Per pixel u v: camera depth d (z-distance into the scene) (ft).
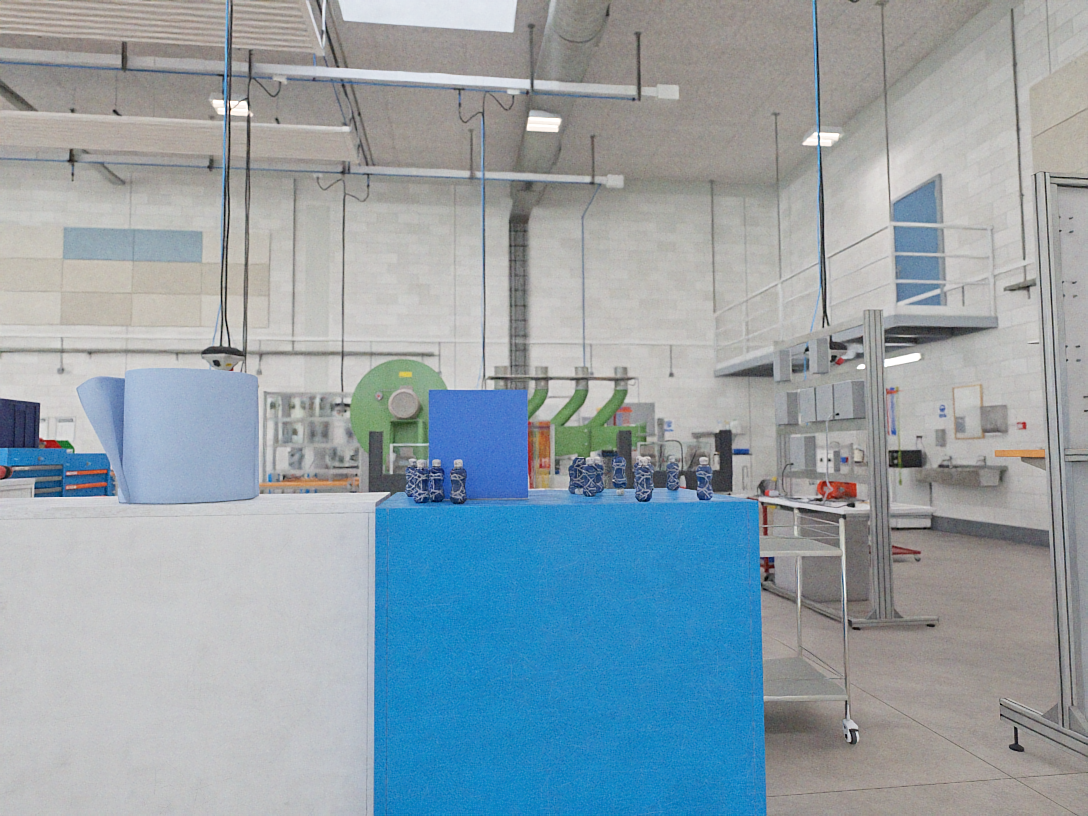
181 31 24.461
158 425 6.222
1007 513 27.217
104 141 33.112
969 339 29.218
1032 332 26.038
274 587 6.150
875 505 14.312
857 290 37.316
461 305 43.911
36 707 5.849
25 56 26.756
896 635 13.645
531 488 24.236
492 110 36.586
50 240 40.916
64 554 5.948
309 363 42.495
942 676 11.175
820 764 8.093
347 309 42.990
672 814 5.824
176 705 5.990
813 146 41.238
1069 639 7.755
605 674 5.823
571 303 44.830
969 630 13.975
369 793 6.149
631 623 5.876
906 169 33.275
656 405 45.149
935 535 29.193
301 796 6.075
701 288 46.020
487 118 37.461
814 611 15.715
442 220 44.079
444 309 43.758
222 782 6.000
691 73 33.137
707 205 46.422
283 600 6.153
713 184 46.555
